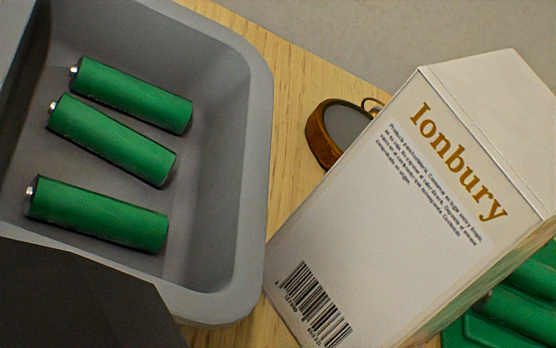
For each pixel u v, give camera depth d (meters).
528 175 0.278
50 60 0.367
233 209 0.322
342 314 0.328
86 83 0.356
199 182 0.360
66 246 0.269
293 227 0.336
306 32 0.500
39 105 0.349
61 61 0.370
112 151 0.341
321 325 0.336
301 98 0.448
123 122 0.367
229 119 0.367
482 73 0.305
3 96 0.312
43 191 0.306
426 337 0.359
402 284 0.307
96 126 0.339
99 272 0.108
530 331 0.407
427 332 0.338
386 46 0.503
